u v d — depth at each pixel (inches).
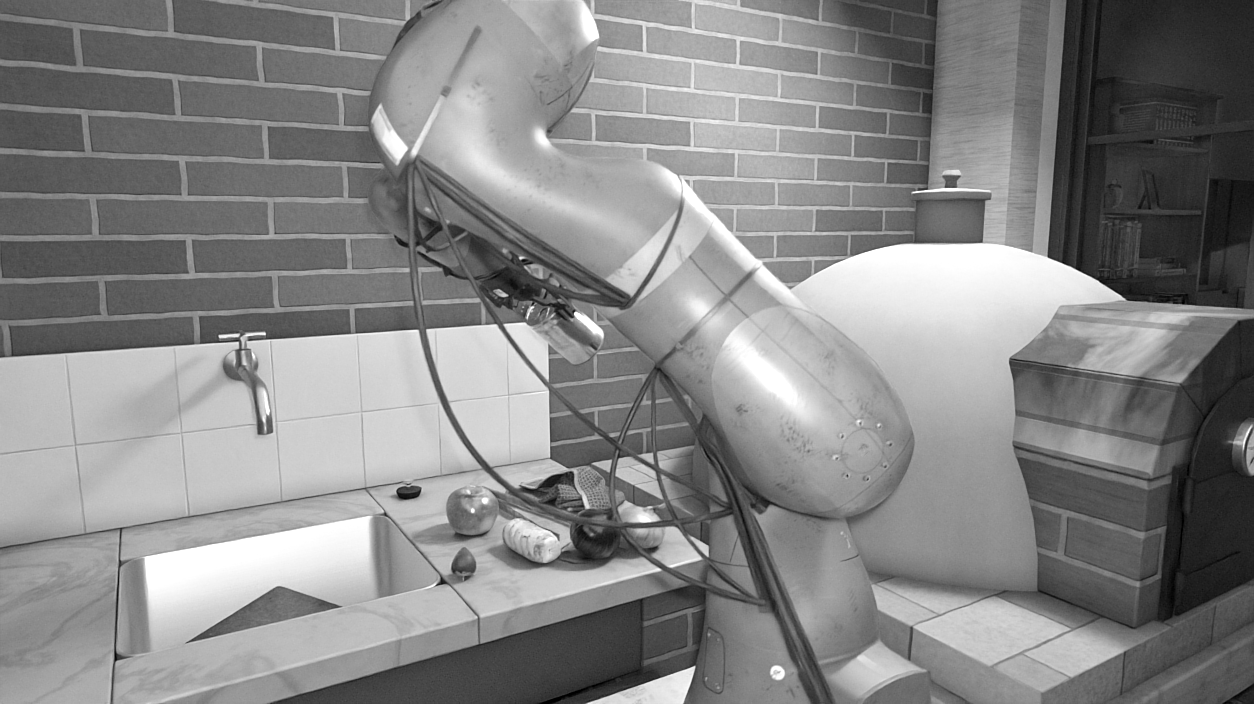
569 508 55.78
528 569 46.28
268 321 56.44
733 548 31.02
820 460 25.85
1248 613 45.77
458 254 24.61
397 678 40.69
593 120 67.56
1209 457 41.37
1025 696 35.91
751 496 30.78
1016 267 53.74
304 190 56.58
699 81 72.56
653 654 48.84
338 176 57.63
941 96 87.73
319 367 58.08
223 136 53.56
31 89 48.04
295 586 53.27
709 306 26.35
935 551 46.01
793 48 77.68
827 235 83.10
